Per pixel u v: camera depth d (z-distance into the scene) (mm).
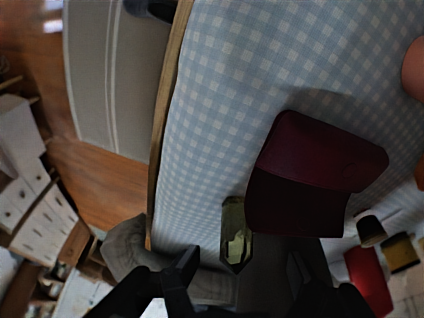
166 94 285
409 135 110
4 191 602
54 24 421
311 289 64
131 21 449
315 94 113
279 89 116
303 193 175
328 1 65
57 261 1577
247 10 83
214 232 298
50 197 1114
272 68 106
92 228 2221
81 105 713
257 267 217
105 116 750
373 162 109
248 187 173
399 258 232
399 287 927
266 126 139
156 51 529
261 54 100
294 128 113
